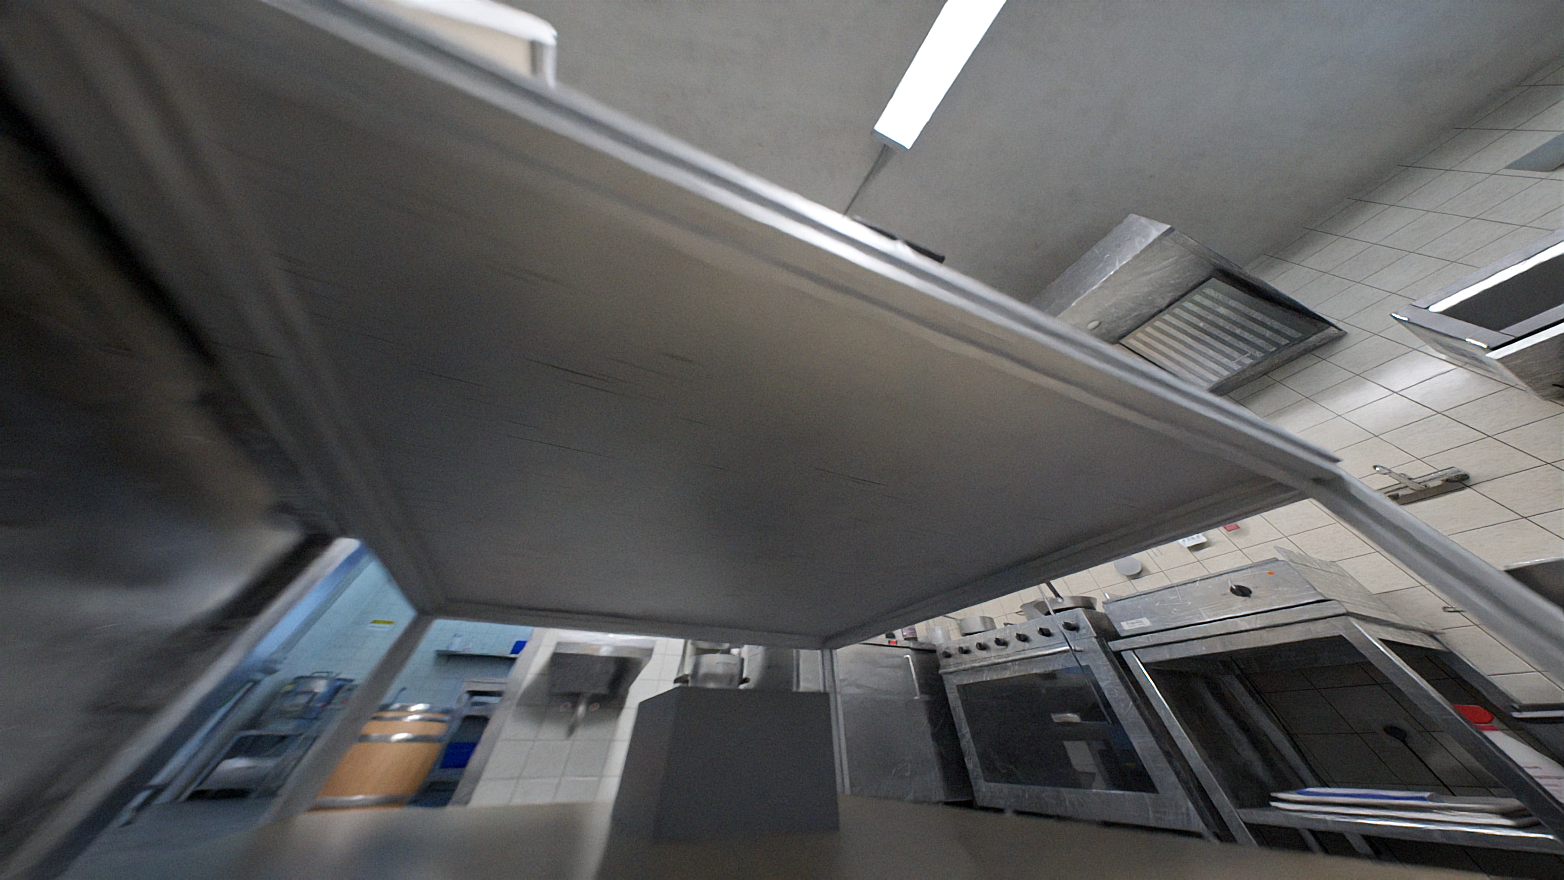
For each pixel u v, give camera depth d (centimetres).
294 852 50.5
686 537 81.1
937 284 37.1
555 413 51.2
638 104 153.3
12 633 47.3
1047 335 41.0
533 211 32.0
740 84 148.8
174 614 69.6
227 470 64.4
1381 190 171.6
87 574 52.1
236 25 21.6
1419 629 116.4
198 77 25.6
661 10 133.9
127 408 47.3
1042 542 83.7
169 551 60.8
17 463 40.6
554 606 119.5
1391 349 153.0
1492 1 132.9
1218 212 185.0
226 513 67.2
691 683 184.7
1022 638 169.0
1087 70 146.1
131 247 42.2
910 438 55.5
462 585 104.1
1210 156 167.4
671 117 156.5
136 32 21.2
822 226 33.0
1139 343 204.9
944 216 185.9
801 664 180.3
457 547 84.7
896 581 102.8
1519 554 117.5
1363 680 132.4
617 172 26.4
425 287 37.2
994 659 177.2
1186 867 42.5
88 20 21.3
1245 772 128.1
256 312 35.2
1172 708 125.7
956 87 149.7
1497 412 128.9
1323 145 164.5
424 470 61.4
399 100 24.1
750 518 74.5
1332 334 164.9
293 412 44.9
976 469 61.7
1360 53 142.7
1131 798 122.8
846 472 62.3
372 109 23.7
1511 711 106.5
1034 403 50.0
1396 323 154.3
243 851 51.1
